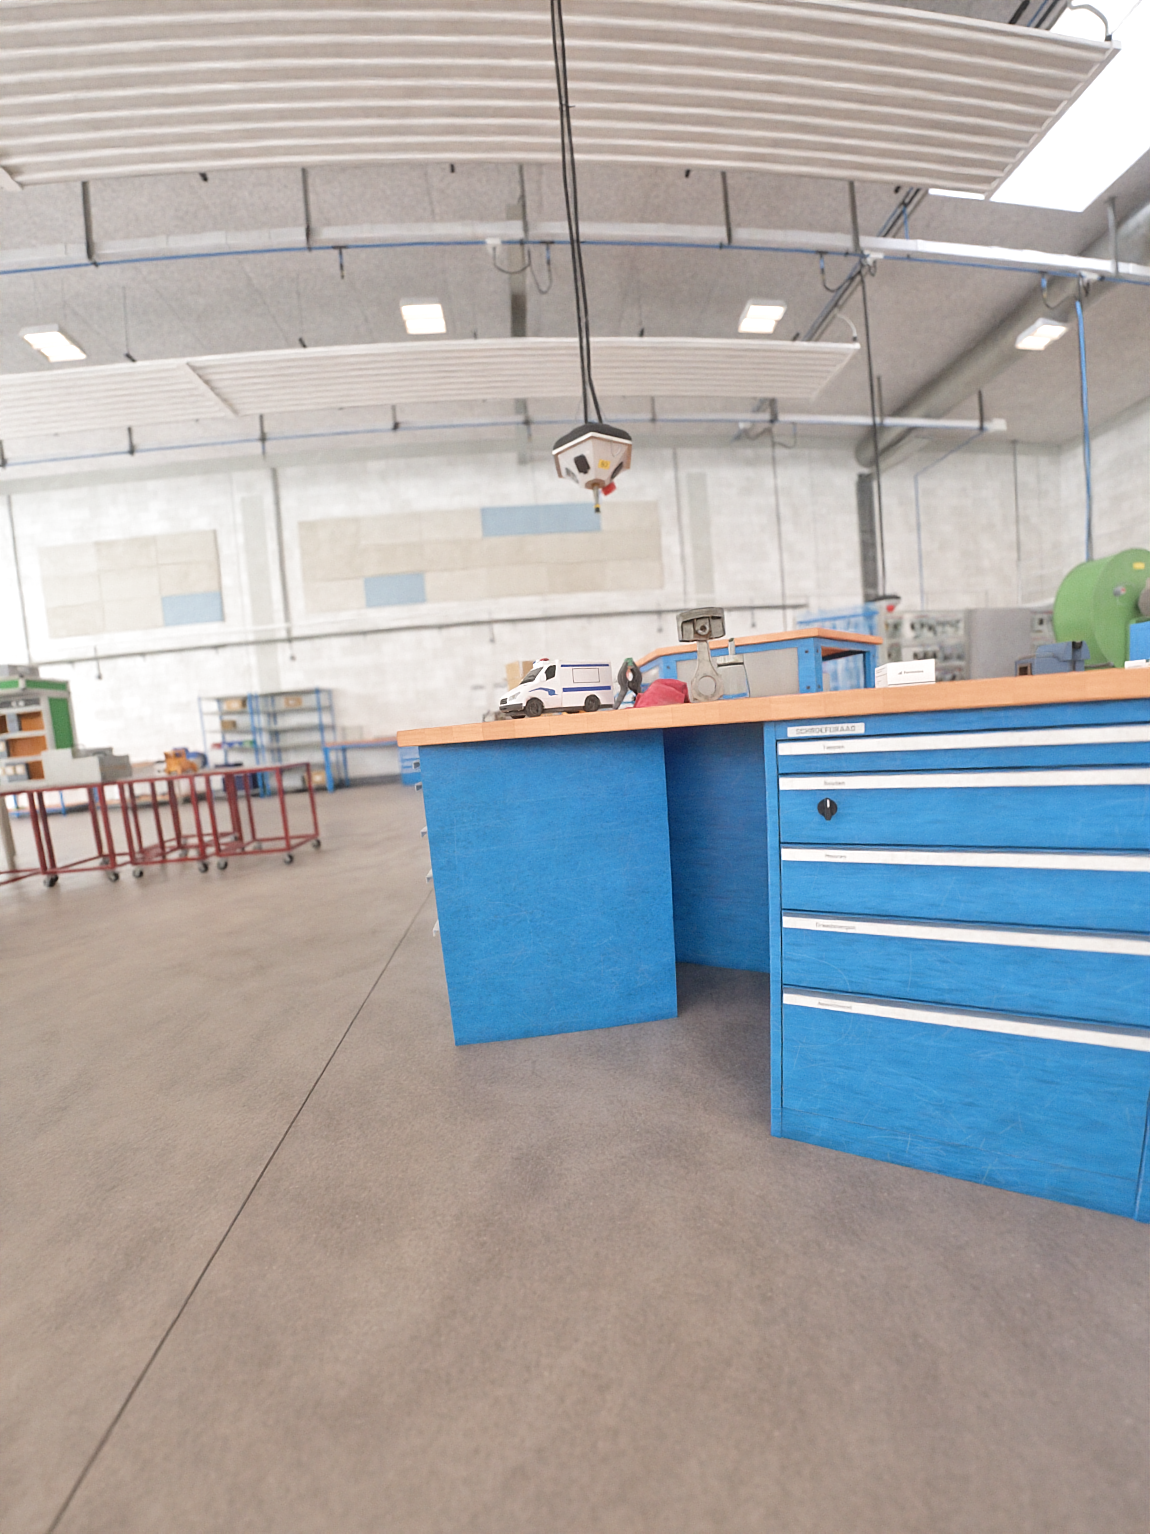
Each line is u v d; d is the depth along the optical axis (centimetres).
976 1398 48.5
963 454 962.1
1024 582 1001.6
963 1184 73.4
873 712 69.3
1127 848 60.5
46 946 206.0
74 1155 91.2
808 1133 84.9
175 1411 52.2
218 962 181.6
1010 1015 68.3
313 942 196.6
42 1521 43.1
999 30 278.8
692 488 917.1
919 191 448.1
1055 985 65.7
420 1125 97.4
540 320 610.6
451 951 121.3
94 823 353.8
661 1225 73.0
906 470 953.6
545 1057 117.0
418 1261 69.8
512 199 451.8
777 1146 85.4
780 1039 84.9
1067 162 471.1
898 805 72.5
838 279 567.5
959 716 67.6
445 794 117.6
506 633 910.7
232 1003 150.4
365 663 891.5
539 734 94.9
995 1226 66.3
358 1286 66.4
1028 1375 49.7
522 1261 69.0
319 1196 81.5
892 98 318.3
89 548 820.8
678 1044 117.6
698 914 154.3
